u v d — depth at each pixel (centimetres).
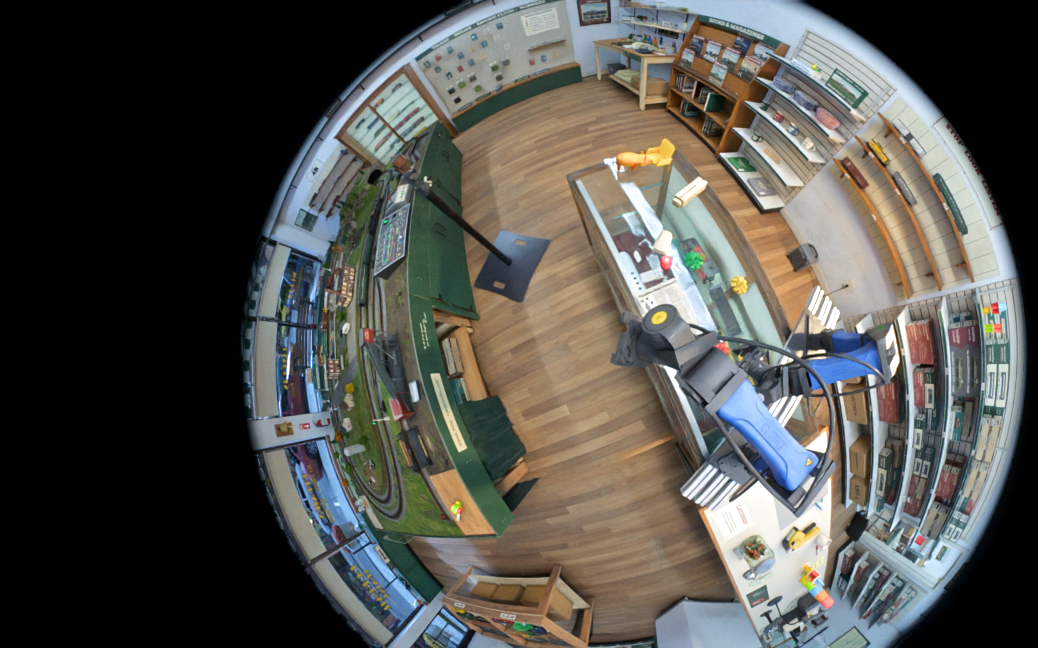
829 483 71.8
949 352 37.2
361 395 79.0
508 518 94.9
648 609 154.6
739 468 64.2
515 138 172.4
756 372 53.9
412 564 125.6
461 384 144.4
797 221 158.2
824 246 142.8
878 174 50.6
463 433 98.2
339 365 78.7
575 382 163.6
